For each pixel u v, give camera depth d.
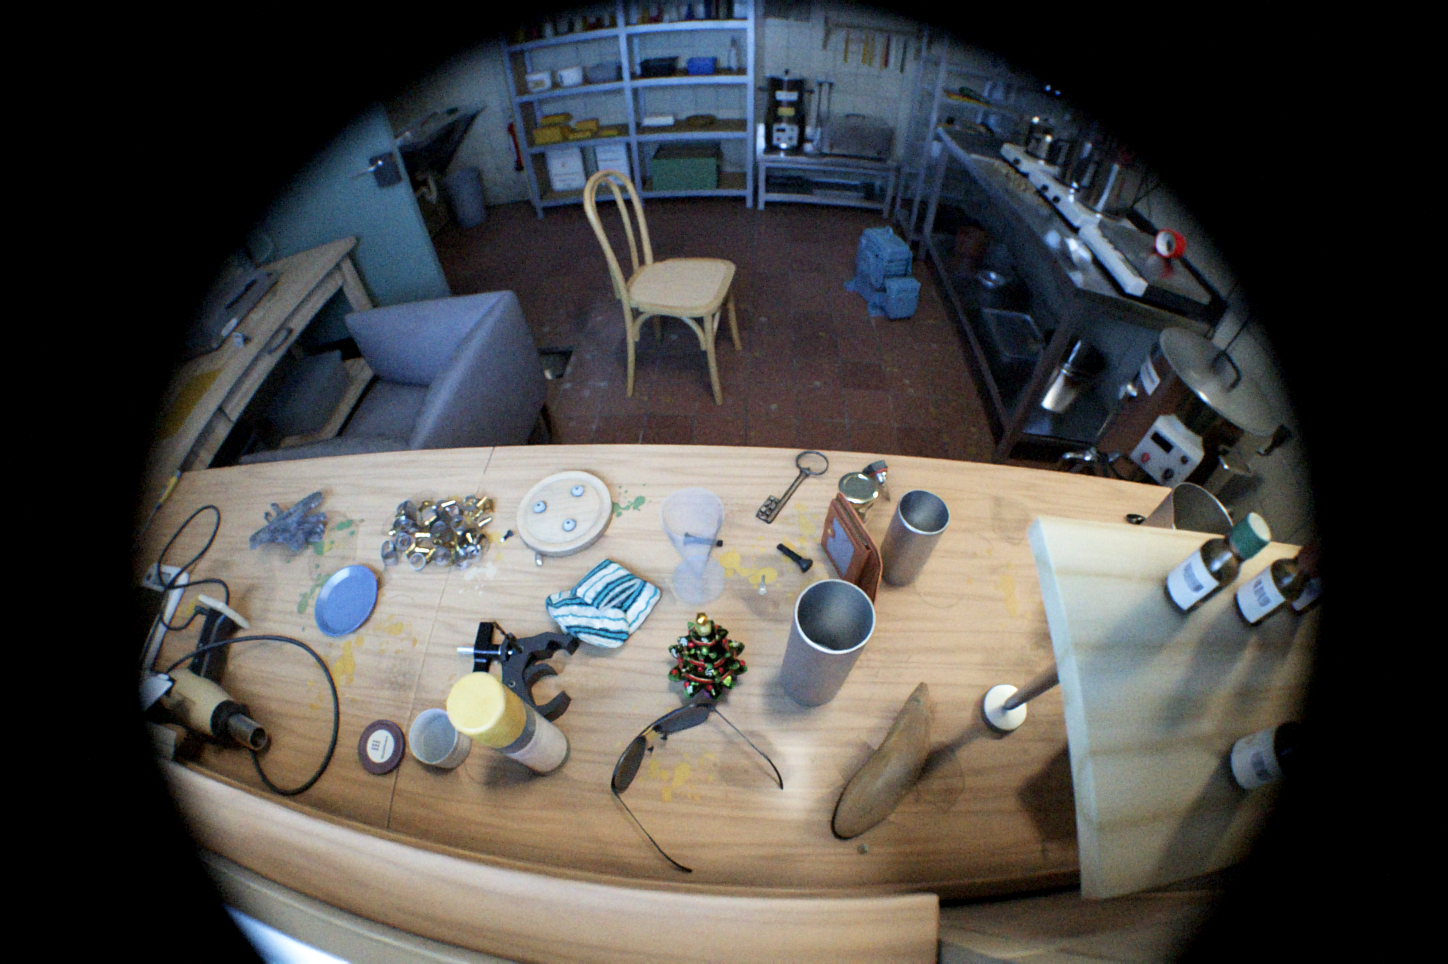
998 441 2.018
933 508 0.621
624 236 2.928
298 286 1.421
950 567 0.697
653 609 0.675
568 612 0.634
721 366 2.234
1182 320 1.190
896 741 0.543
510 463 0.802
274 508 0.744
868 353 2.281
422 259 1.844
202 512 0.793
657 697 0.619
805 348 2.295
